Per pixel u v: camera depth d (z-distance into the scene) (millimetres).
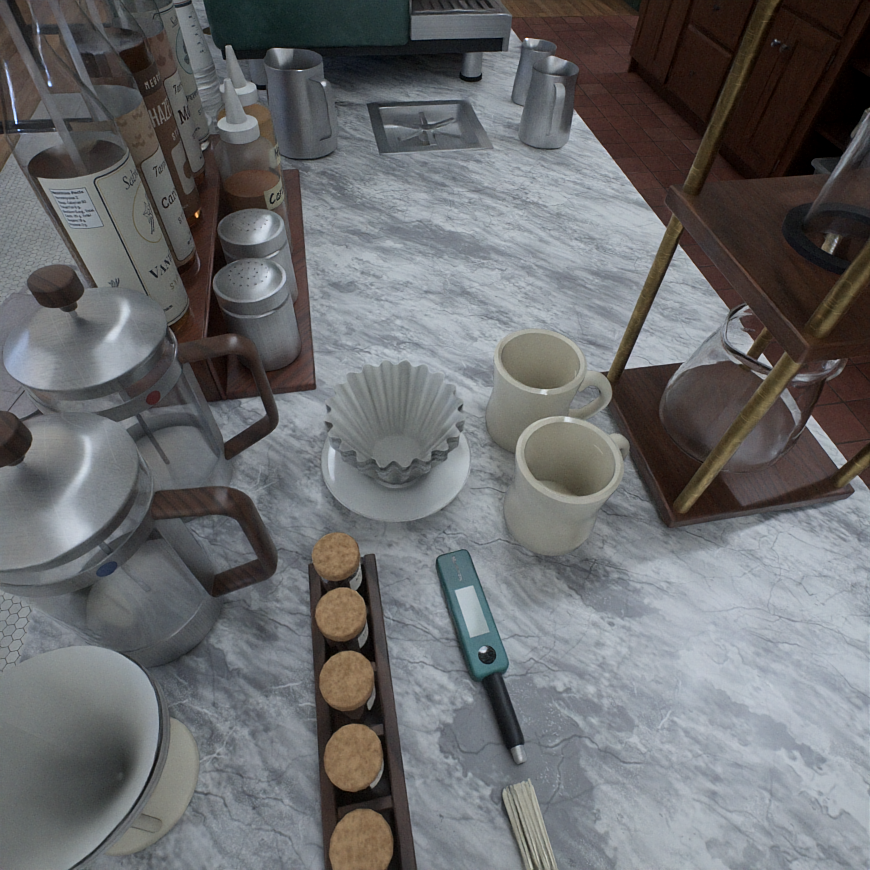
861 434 1796
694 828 375
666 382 599
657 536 509
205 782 381
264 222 597
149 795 287
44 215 2388
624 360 570
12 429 270
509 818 375
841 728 416
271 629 446
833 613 470
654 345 667
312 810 373
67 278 342
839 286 307
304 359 615
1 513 280
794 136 2388
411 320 679
